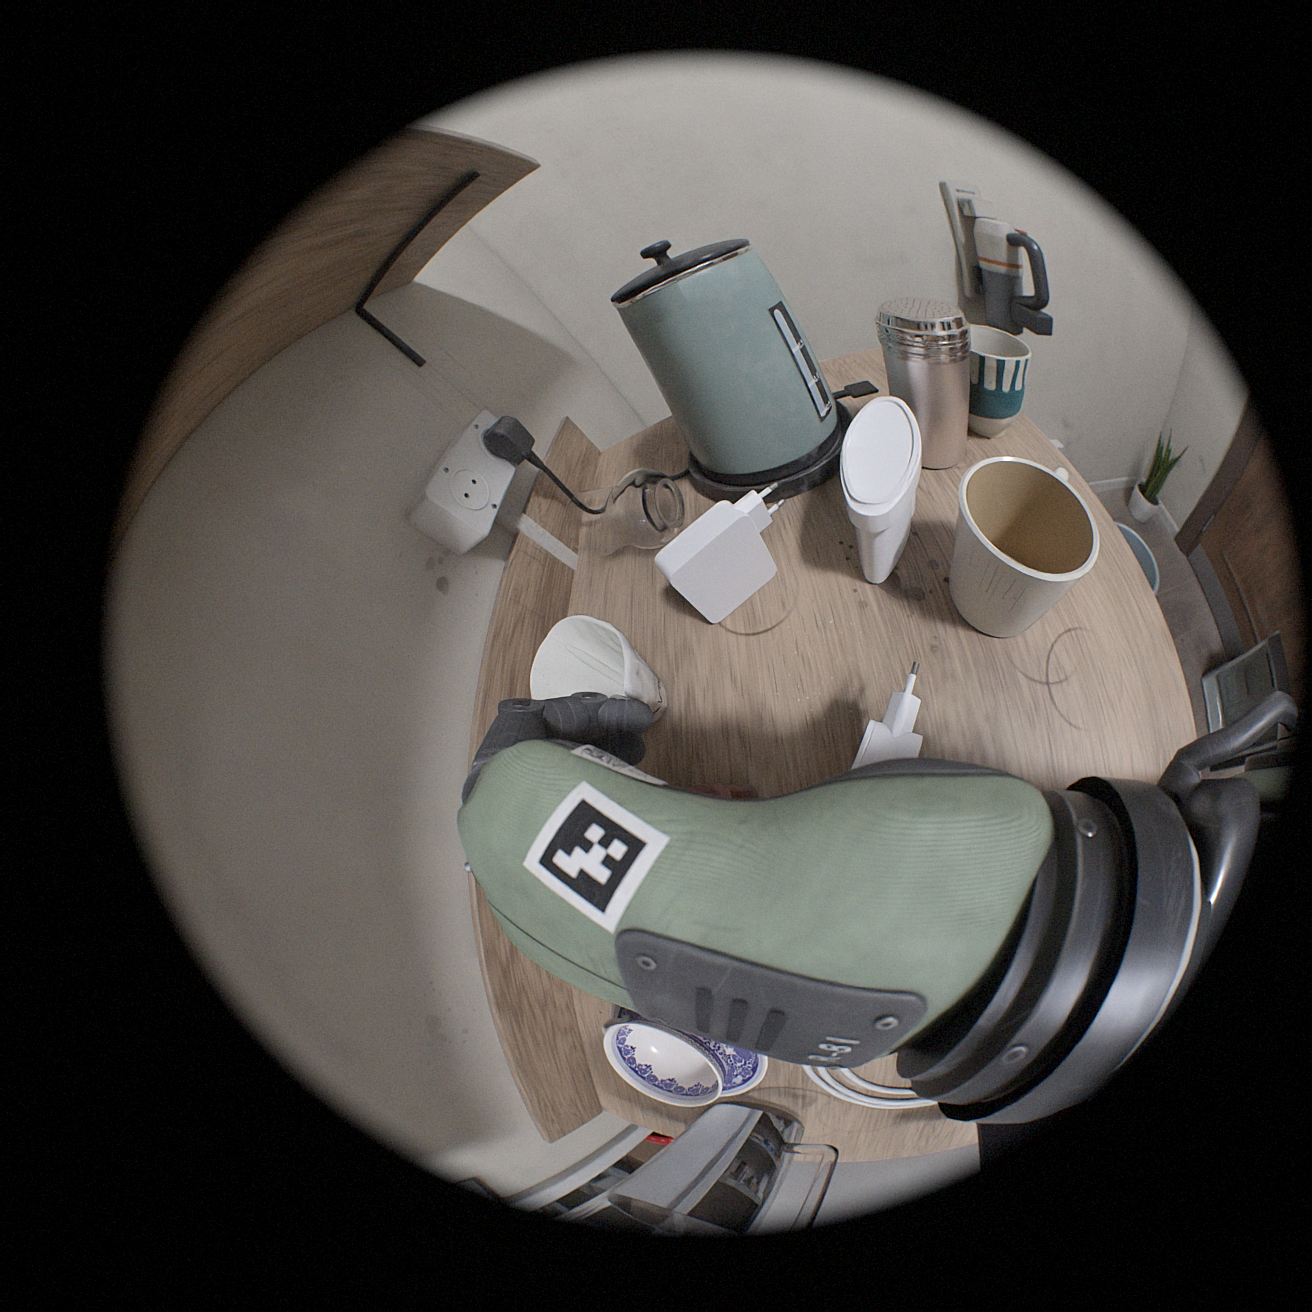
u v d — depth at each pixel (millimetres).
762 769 221
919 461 159
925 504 233
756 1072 106
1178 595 430
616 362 578
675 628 296
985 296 303
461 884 179
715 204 253
